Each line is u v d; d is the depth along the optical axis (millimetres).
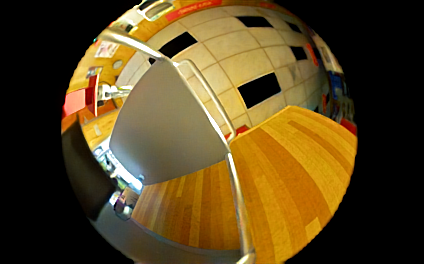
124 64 971
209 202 224
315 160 102
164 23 551
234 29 821
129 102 223
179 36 925
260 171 222
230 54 1179
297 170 136
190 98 231
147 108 239
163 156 327
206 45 1091
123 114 241
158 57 143
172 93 222
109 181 54
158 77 196
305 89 1240
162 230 153
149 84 203
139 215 245
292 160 169
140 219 214
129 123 260
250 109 1673
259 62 1194
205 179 326
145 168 377
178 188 353
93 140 543
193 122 263
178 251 52
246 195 186
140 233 74
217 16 597
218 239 100
